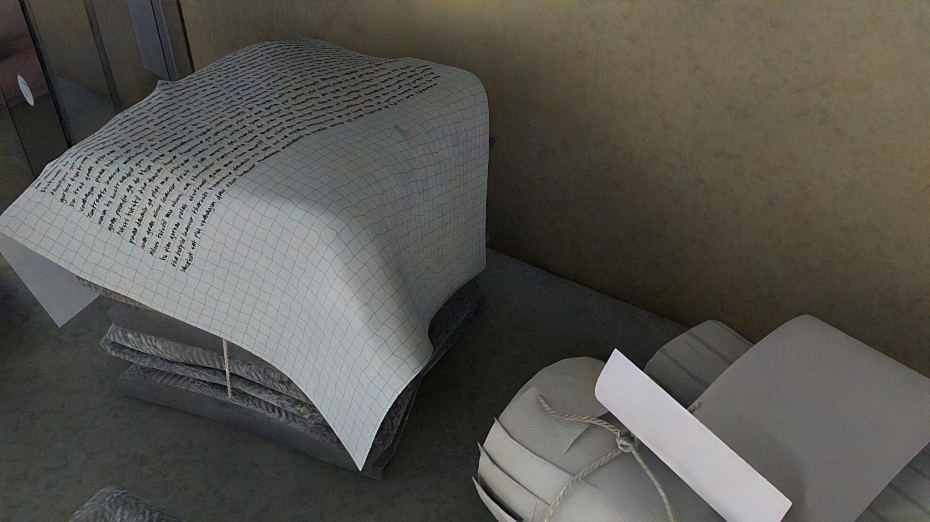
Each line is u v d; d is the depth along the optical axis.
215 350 0.403
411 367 0.307
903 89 0.385
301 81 0.400
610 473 0.302
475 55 0.508
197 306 0.350
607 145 0.487
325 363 0.331
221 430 0.416
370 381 0.311
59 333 0.470
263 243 0.329
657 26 0.436
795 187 0.437
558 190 0.522
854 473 0.291
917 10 0.366
